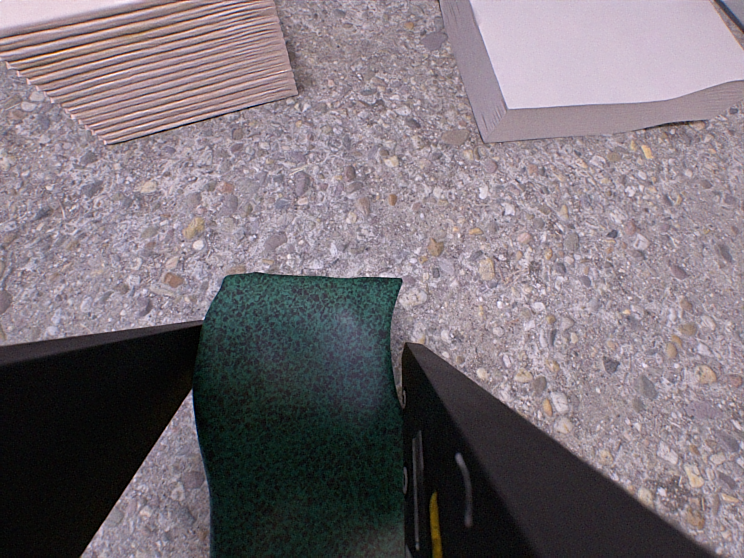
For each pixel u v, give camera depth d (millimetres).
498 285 118
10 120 126
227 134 131
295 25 155
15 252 109
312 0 162
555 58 130
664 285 123
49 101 130
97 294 106
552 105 120
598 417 105
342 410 77
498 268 120
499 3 135
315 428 75
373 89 145
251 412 75
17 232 111
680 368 113
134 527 87
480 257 121
